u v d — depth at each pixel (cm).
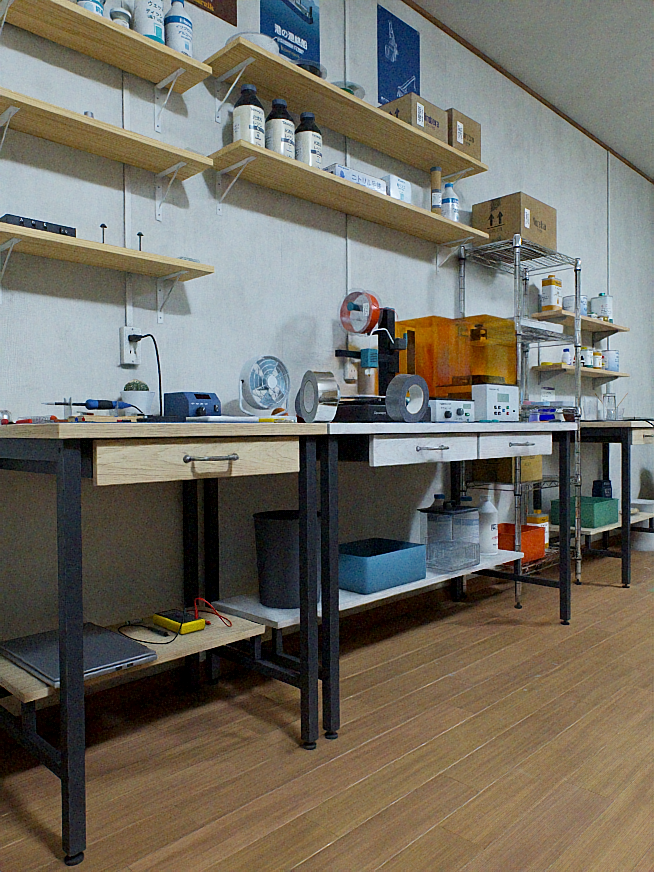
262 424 135.3
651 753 146.0
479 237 260.8
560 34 280.1
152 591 179.2
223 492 195.8
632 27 275.6
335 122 219.9
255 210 203.6
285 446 142.0
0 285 150.5
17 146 153.4
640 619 247.6
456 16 267.3
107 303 169.4
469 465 289.8
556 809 125.0
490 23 272.1
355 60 235.5
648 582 306.2
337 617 154.4
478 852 112.5
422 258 264.4
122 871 108.4
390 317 213.6
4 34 151.2
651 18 269.6
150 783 135.4
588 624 241.8
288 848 114.0
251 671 197.6
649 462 447.0
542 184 335.9
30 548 156.1
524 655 209.5
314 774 138.4
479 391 239.9
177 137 183.8
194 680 182.6
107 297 169.4
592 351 351.2
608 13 266.2
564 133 353.1
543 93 329.5
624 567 296.0
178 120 183.9
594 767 140.2
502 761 143.1
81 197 164.3
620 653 210.6
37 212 156.7
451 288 279.0
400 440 170.1
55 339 160.0
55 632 151.9
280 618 169.3
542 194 336.0
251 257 202.6
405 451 171.6
